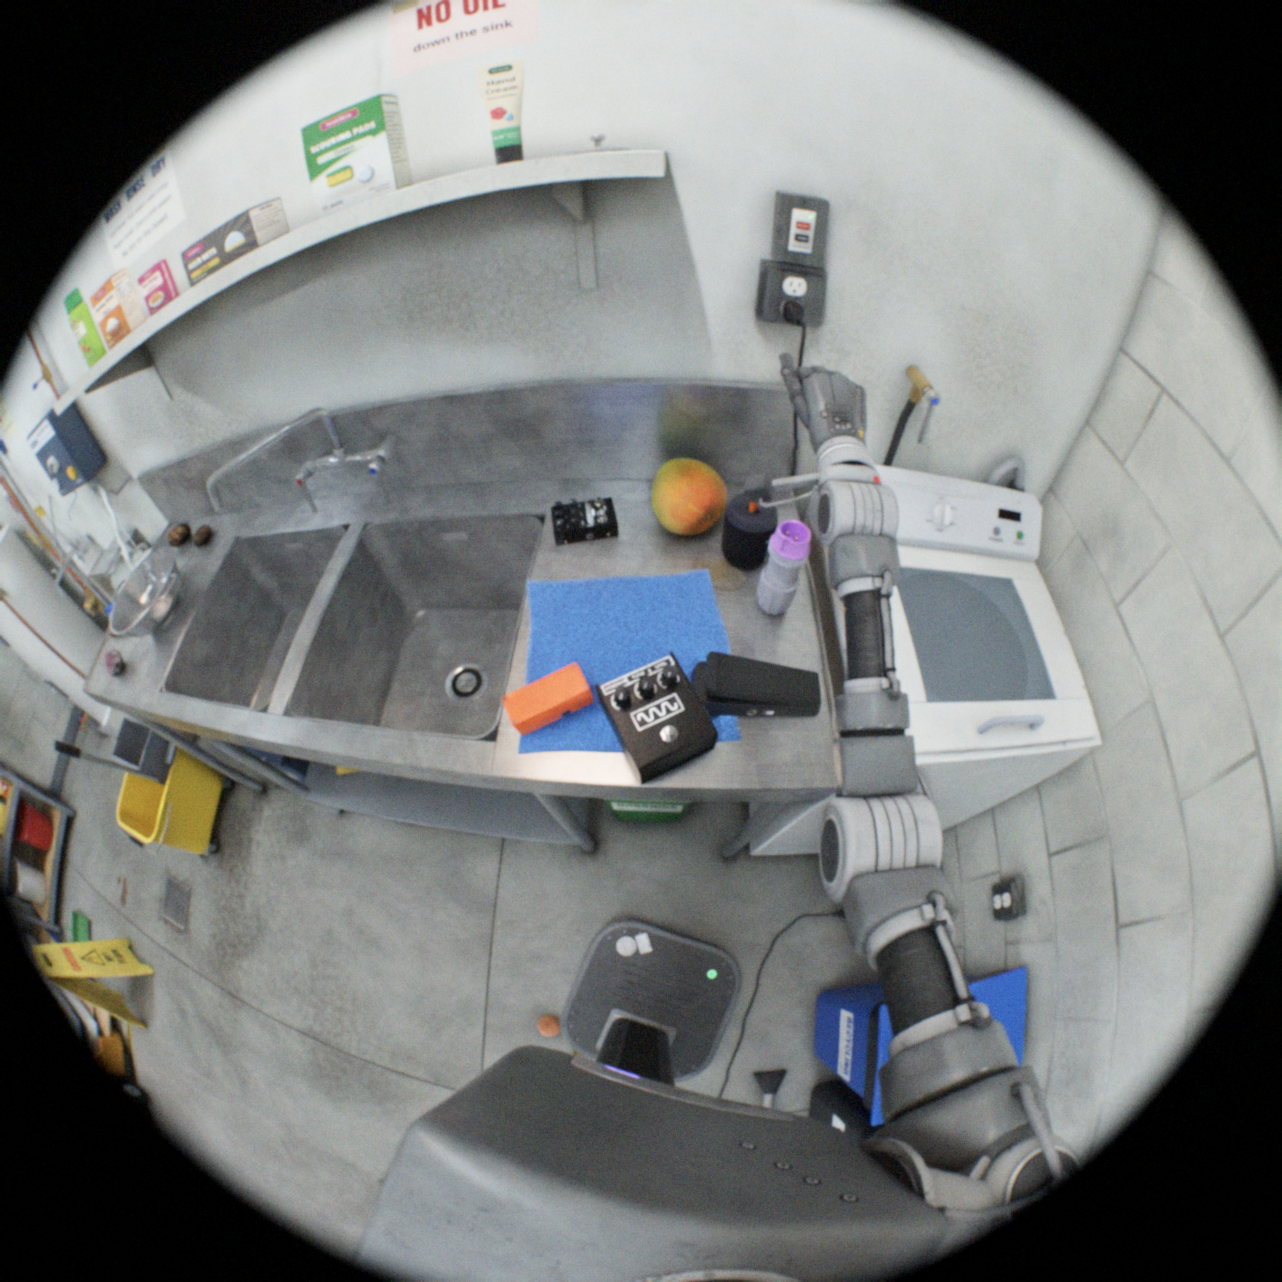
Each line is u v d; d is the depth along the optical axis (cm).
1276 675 22.7
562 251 57.0
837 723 42.2
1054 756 62.7
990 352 60.9
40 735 118.5
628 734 58.5
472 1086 12.8
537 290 62.6
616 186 47.9
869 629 41.3
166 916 110.2
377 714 97.7
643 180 47.0
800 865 135.0
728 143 40.8
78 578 117.9
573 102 35.7
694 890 132.7
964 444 78.9
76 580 116.7
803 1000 111.6
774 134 38.5
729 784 61.4
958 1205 5.9
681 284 61.5
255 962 109.5
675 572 80.8
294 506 97.1
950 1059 15.6
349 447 85.8
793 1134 14.8
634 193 48.8
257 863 130.7
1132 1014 33.4
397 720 99.4
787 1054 102.2
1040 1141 7.2
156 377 60.5
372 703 95.8
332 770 130.2
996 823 98.8
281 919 120.5
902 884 29.7
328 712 80.1
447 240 53.7
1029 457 77.3
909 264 52.0
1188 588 43.5
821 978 114.9
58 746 60.7
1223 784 31.8
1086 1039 41.5
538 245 56.0
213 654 87.3
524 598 78.7
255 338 61.6
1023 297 49.8
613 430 84.3
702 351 71.5
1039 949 68.6
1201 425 33.8
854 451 44.9
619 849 140.2
